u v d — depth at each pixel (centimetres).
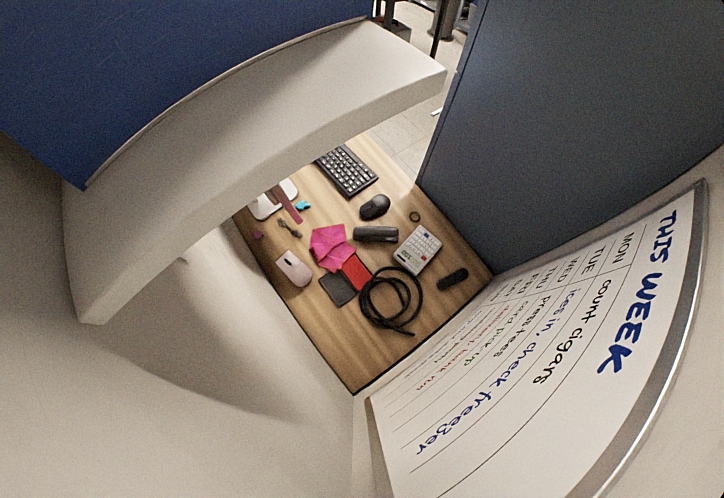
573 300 27.4
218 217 12.3
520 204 59.2
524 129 45.0
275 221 91.3
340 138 13.6
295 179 96.0
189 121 12.5
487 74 43.5
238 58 12.8
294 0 11.3
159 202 11.0
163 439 10.4
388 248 88.6
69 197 11.4
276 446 20.9
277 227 90.7
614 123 26.6
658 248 16.5
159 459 8.9
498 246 77.5
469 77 47.9
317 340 80.2
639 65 16.6
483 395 26.1
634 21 12.4
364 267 85.4
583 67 25.6
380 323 81.8
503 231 71.3
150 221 10.7
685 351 7.3
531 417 16.6
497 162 57.9
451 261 87.3
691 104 11.6
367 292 82.1
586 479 7.2
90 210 11.0
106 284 9.8
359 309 83.0
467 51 43.4
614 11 14.1
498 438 17.3
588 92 27.7
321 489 20.2
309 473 21.3
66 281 10.0
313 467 23.0
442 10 152.6
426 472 19.3
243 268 62.5
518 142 48.6
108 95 8.7
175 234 10.9
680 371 7.0
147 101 10.9
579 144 35.5
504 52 36.5
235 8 9.7
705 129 11.1
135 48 7.9
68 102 6.9
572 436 11.1
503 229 70.8
